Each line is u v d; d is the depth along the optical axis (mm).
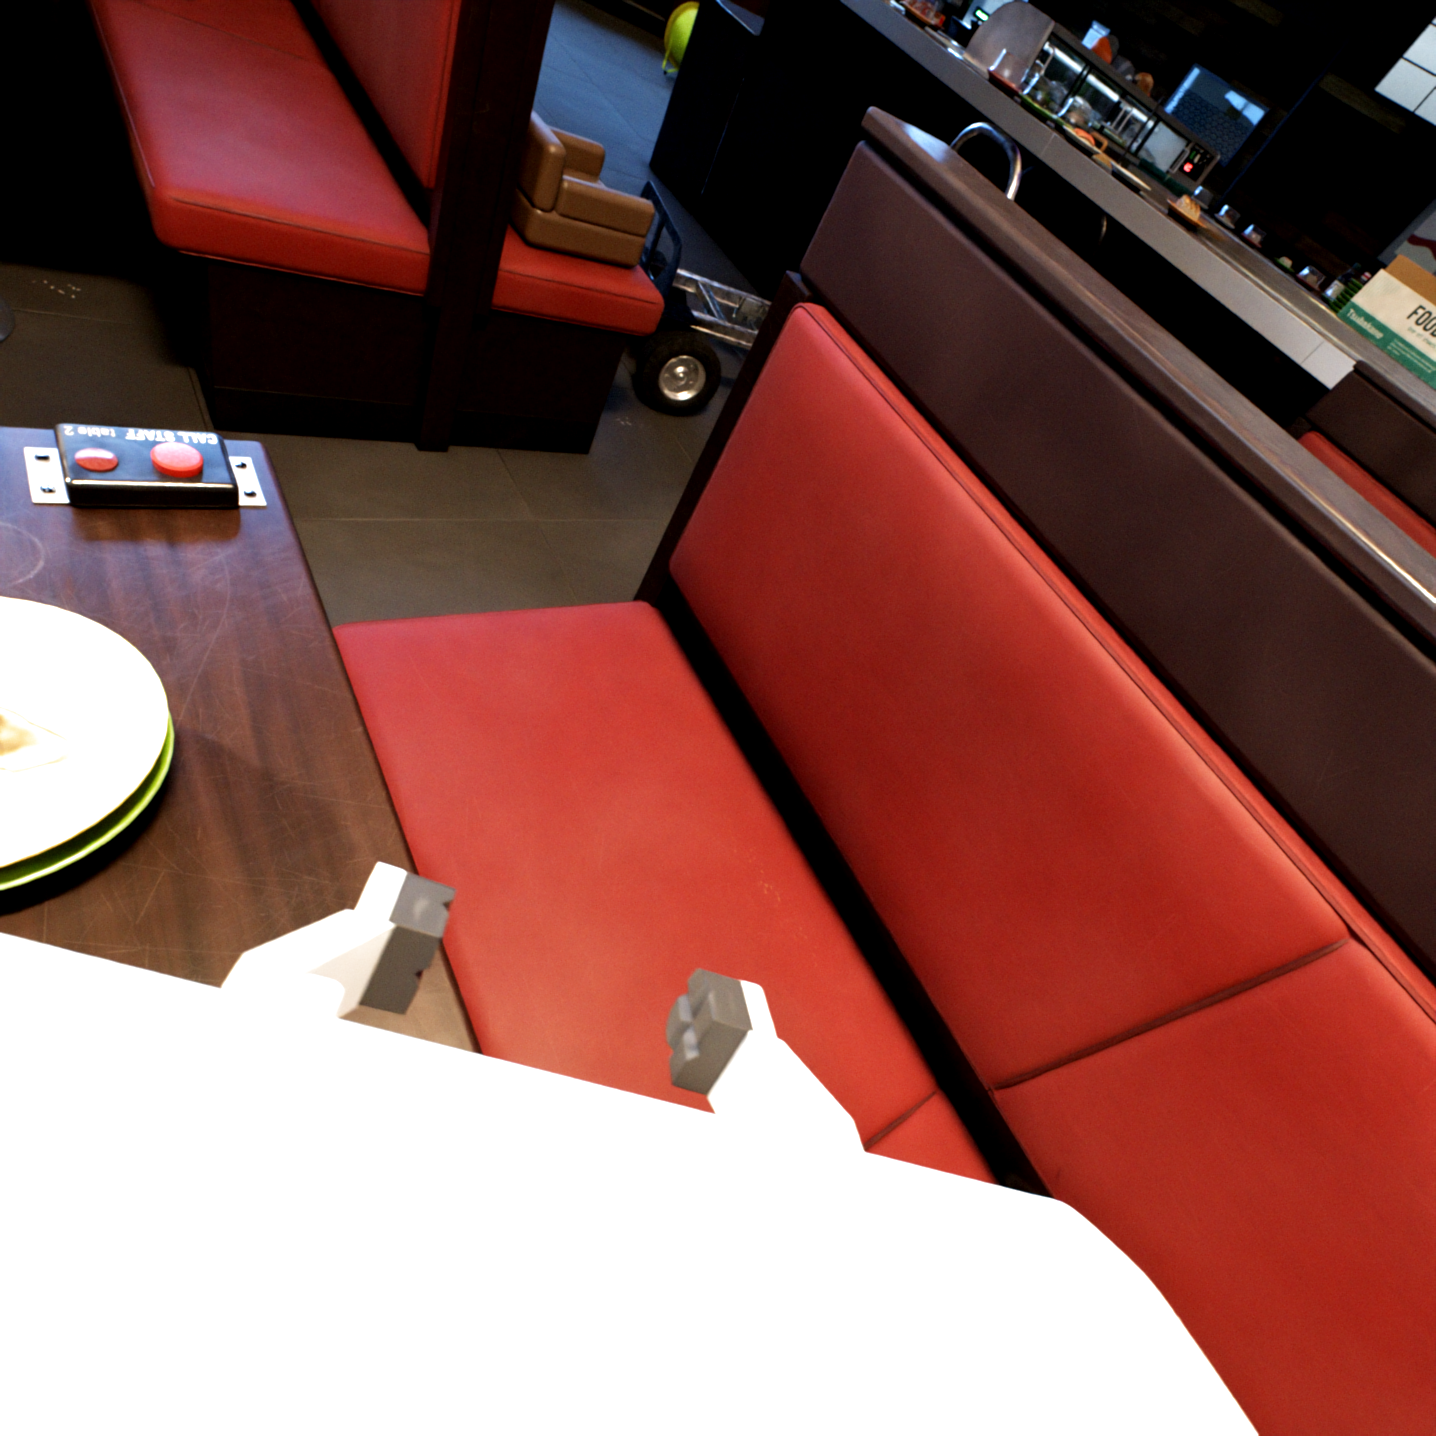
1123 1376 107
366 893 129
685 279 2451
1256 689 536
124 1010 82
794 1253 98
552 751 859
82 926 344
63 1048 75
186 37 1523
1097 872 609
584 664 961
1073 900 629
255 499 531
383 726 793
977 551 654
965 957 725
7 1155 66
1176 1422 104
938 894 738
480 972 685
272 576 501
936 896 741
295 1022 91
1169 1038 587
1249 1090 547
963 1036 749
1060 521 625
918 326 699
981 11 6377
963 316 664
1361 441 1813
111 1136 71
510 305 1621
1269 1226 549
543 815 804
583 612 1025
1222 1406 106
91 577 446
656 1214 93
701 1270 89
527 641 943
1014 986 687
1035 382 624
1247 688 540
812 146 3082
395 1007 132
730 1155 106
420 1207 79
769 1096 143
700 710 1006
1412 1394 497
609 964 738
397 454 1736
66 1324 59
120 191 1878
